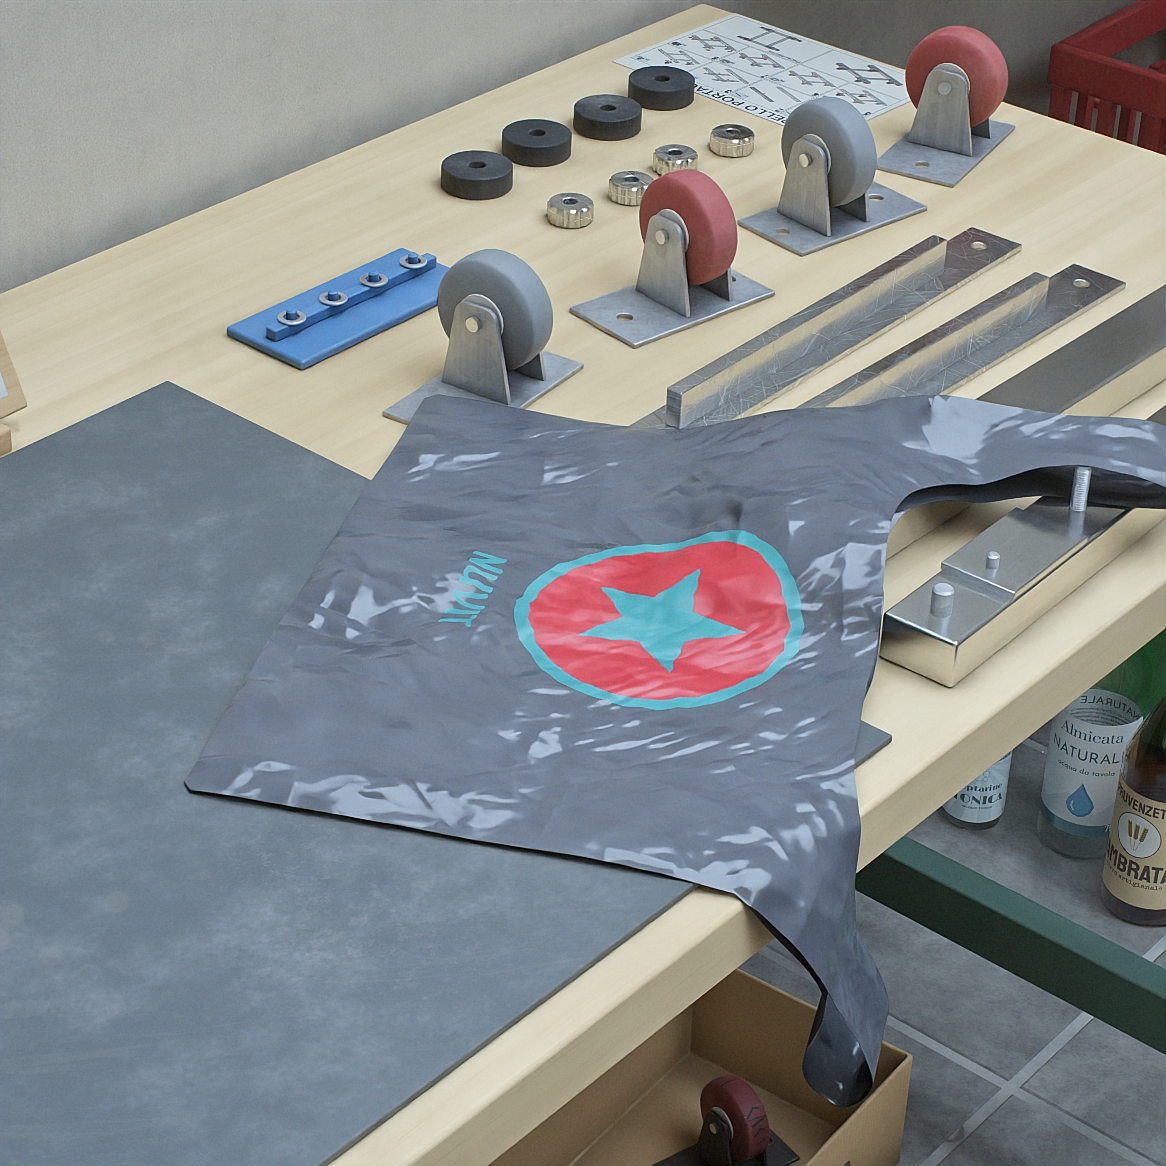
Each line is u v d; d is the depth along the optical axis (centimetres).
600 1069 105.9
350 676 120.9
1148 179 170.9
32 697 119.9
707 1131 206.6
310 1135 97.7
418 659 122.3
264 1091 99.6
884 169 170.7
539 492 135.8
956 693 122.9
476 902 109.0
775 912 110.7
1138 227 165.0
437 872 110.5
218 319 151.4
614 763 116.6
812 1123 212.3
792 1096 213.5
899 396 145.4
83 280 155.0
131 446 138.6
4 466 136.6
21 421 141.2
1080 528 130.5
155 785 114.8
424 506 134.0
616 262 158.9
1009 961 203.7
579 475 137.2
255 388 144.9
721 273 152.3
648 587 127.7
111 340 149.0
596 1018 104.2
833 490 129.4
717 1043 216.2
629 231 162.4
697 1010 216.0
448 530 132.0
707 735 118.6
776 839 112.4
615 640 124.3
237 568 129.2
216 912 108.0
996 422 134.4
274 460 137.8
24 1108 98.5
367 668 121.5
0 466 136.5
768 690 120.9
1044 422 134.0
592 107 174.5
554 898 109.3
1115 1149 211.7
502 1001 104.1
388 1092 99.7
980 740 121.9
